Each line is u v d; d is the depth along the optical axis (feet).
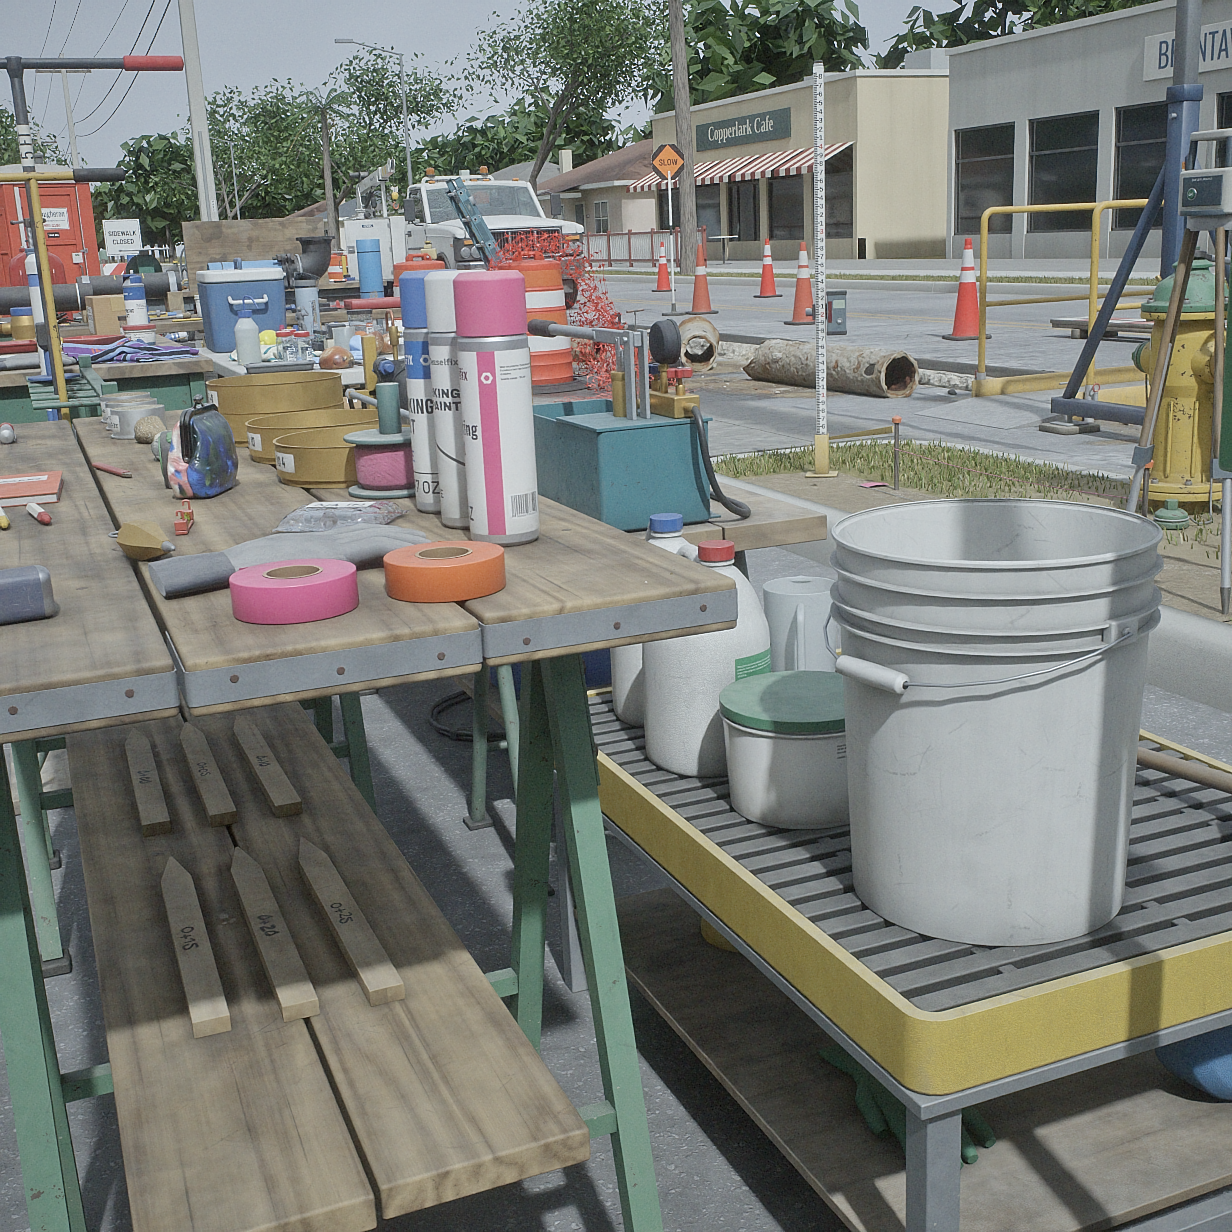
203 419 5.600
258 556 4.118
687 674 5.740
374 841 6.539
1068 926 4.393
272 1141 4.374
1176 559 13.294
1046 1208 4.748
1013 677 4.077
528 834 5.178
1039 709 4.159
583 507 8.016
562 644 3.784
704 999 6.134
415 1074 4.692
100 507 5.530
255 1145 4.358
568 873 6.979
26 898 4.509
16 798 9.754
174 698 3.428
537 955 5.484
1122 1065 5.522
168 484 5.877
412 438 5.053
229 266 23.550
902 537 4.941
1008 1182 4.884
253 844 6.568
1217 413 11.304
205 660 3.414
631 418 7.923
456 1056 4.785
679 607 3.893
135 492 5.839
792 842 5.213
